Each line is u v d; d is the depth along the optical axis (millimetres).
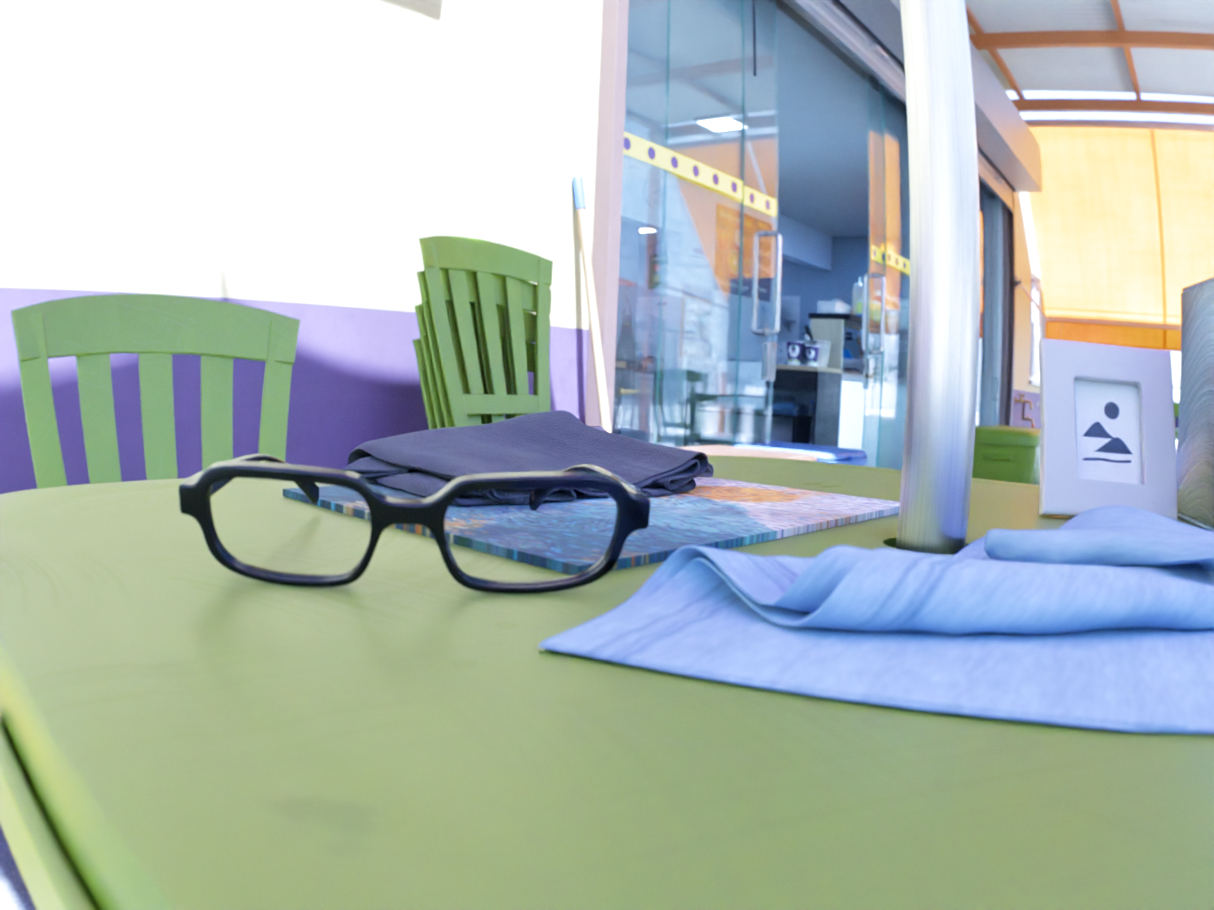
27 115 1155
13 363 1207
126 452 1392
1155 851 96
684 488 478
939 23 335
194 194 1440
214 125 1449
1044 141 6237
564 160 2205
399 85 1772
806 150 6728
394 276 1827
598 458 500
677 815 122
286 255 1614
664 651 197
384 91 1743
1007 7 4665
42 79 1162
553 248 2204
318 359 1700
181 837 101
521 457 452
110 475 925
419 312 1710
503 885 103
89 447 910
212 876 93
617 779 134
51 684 147
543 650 202
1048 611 201
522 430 522
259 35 1487
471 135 1951
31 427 849
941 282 346
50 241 1233
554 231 2201
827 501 466
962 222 342
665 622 222
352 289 1747
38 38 1137
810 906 96
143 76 1315
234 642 189
